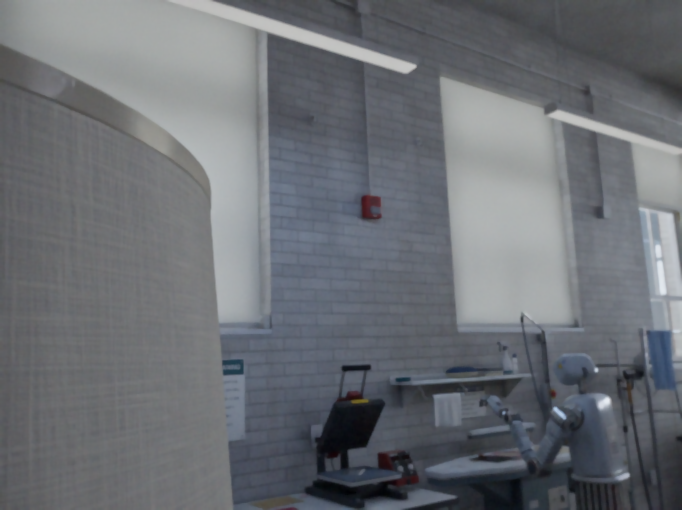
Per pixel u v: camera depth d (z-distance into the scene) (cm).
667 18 503.4
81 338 14.7
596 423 281.2
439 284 404.9
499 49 483.2
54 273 14.3
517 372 419.8
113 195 16.6
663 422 528.3
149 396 16.7
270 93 353.8
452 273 413.4
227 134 338.9
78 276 15.0
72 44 298.7
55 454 13.5
